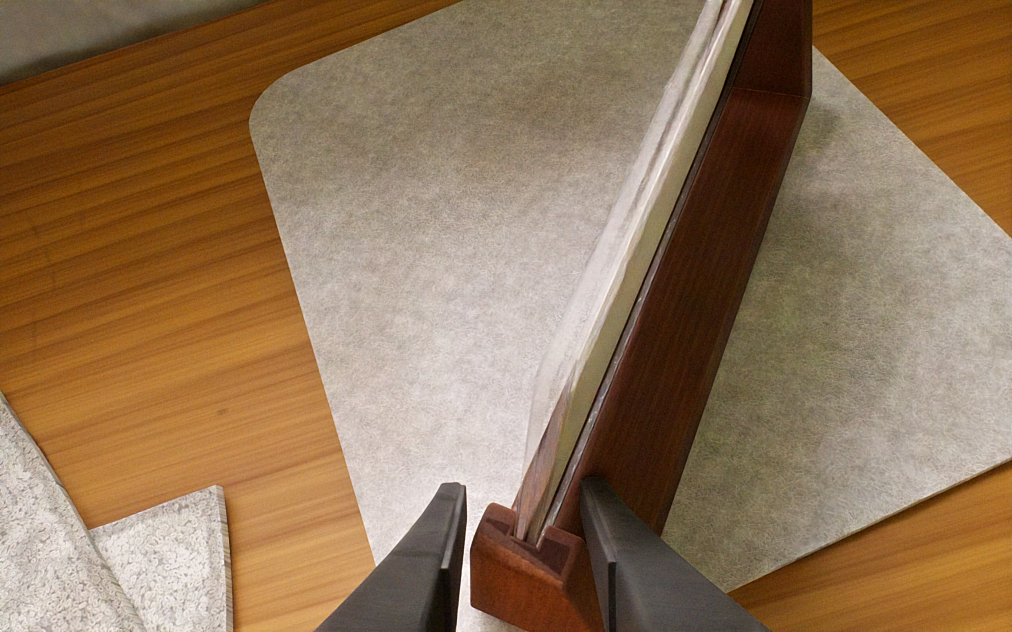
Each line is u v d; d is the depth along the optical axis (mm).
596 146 281
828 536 197
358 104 316
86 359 275
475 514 217
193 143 326
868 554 197
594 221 263
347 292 266
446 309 255
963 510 198
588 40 312
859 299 231
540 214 269
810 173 258
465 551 212
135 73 360
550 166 280
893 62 282
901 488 200
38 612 216
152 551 226
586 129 286
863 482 203
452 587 118
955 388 212
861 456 206
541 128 291
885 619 188
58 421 263
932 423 208
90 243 306
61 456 255
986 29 283
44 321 288
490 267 261
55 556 227
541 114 295
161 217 306
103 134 340
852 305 230
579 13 322
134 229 305
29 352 281
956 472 200
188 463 245
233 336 269
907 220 242
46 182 330
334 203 289
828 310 231
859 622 189
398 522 219
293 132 314
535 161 283
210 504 228
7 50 384
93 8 378
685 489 210
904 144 258
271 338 266
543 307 249
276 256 285
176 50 364
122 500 243
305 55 345
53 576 222
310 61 342
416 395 240
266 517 231
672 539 204
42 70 395
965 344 218
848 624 189
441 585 112
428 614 99
